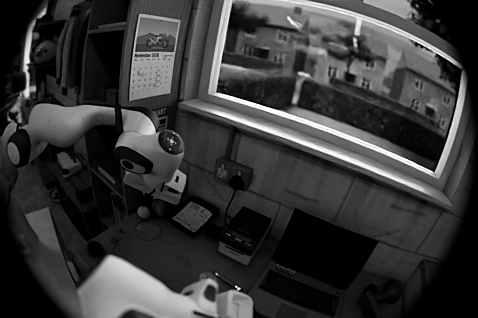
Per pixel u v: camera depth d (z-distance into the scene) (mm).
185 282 619
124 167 512
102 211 1102
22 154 371
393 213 634
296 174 788
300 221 699
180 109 961
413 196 582
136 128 521
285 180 816
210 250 775
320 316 519
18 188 1421
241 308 303
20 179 1546
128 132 508
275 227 895
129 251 671
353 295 607
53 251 616
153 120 573
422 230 575
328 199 752
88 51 740
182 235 815
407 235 614
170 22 712
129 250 675
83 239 1334
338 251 638
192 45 851
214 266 708
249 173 837
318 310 542
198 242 800
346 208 725
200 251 761
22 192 1411
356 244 610
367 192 672
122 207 948
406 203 600
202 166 988
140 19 591
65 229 1333
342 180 710
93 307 136
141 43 642
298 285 646
